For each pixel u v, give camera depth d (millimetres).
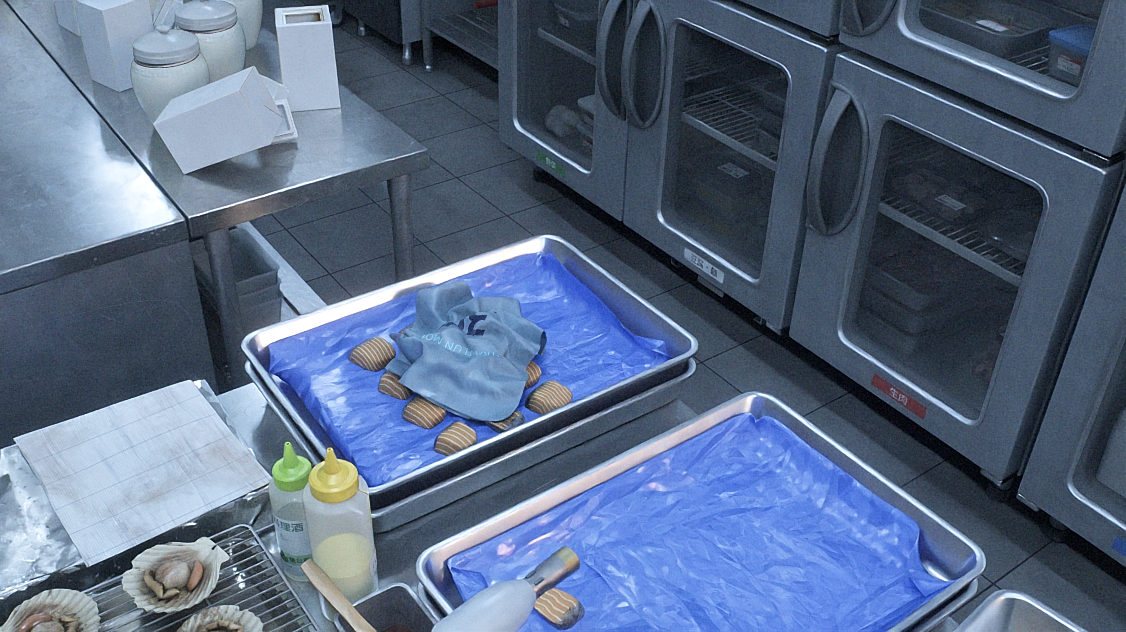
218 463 1208
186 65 1949
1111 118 1792
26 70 2250
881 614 1077
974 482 2457
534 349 1357
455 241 3263
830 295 2482
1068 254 1942
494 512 1239
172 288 1811
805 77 2330
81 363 1776
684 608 1083
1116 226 1847
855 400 2690
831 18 2222
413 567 1168
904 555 1139
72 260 1681
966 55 1993
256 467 1204
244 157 1942
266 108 1878
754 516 1191
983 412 2217
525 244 1556
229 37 2092
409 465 1243
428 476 1189
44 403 1769
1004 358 2134
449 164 3670
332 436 1247
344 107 2124
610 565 1123
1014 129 1960
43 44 2372
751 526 1179
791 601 1089
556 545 1140
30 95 2146
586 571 1120
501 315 1395
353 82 4217
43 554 1093
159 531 1121
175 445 1230
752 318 2970
